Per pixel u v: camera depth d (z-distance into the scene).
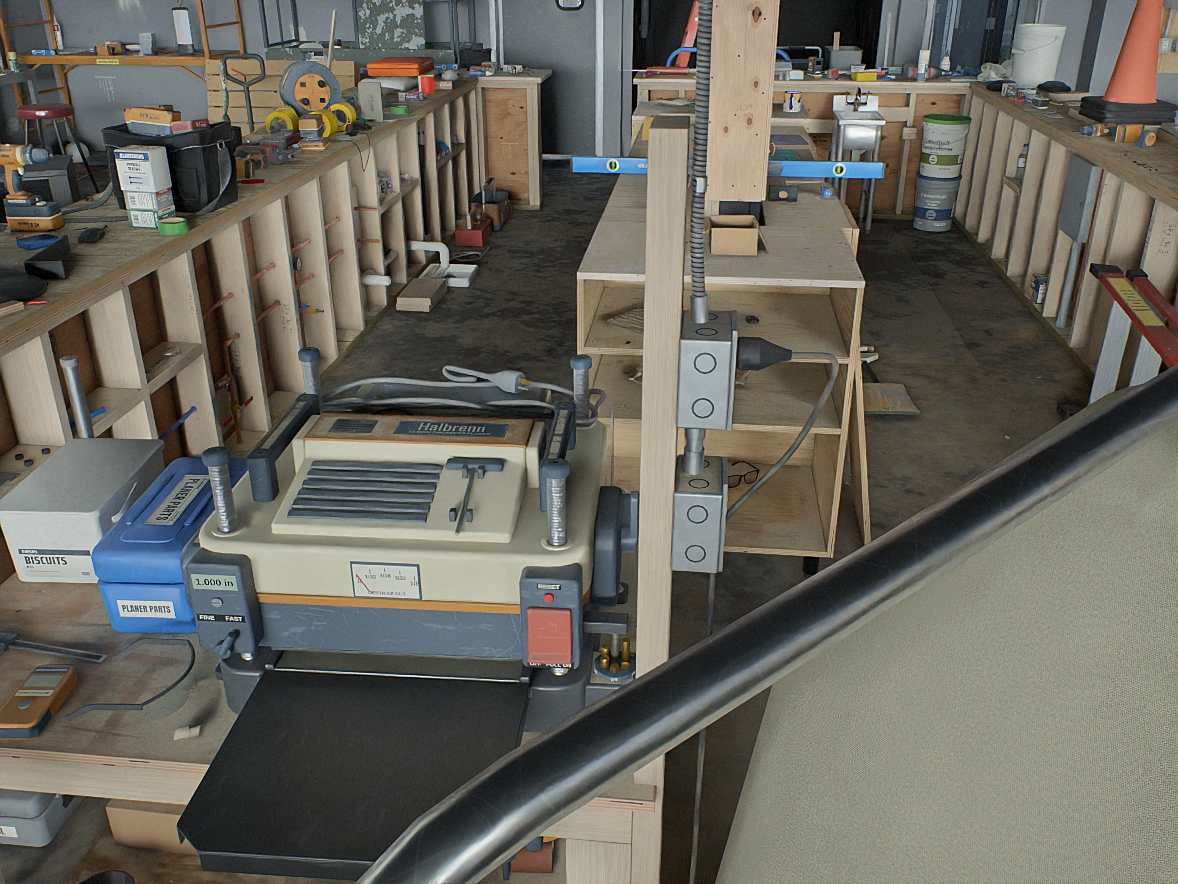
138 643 1.552
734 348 1.078
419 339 5.192
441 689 1.365
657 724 0.157
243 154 4.233
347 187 4.899
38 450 2.768
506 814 0.143
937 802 0.265
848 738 0.291
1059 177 5.448
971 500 0.202
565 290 5.936
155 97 9.775
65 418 2.784
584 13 9.103
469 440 1.451
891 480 3.813
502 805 0.143
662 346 1.076
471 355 4.987
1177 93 8.620
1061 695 0.256
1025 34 6.747
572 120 9.499
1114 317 3.879
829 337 3.005
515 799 0.144
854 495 3.580
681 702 0.160
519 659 1.370
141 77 9.709
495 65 7.594
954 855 0.258
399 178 5.696
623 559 1.823
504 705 1.336
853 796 0.284
